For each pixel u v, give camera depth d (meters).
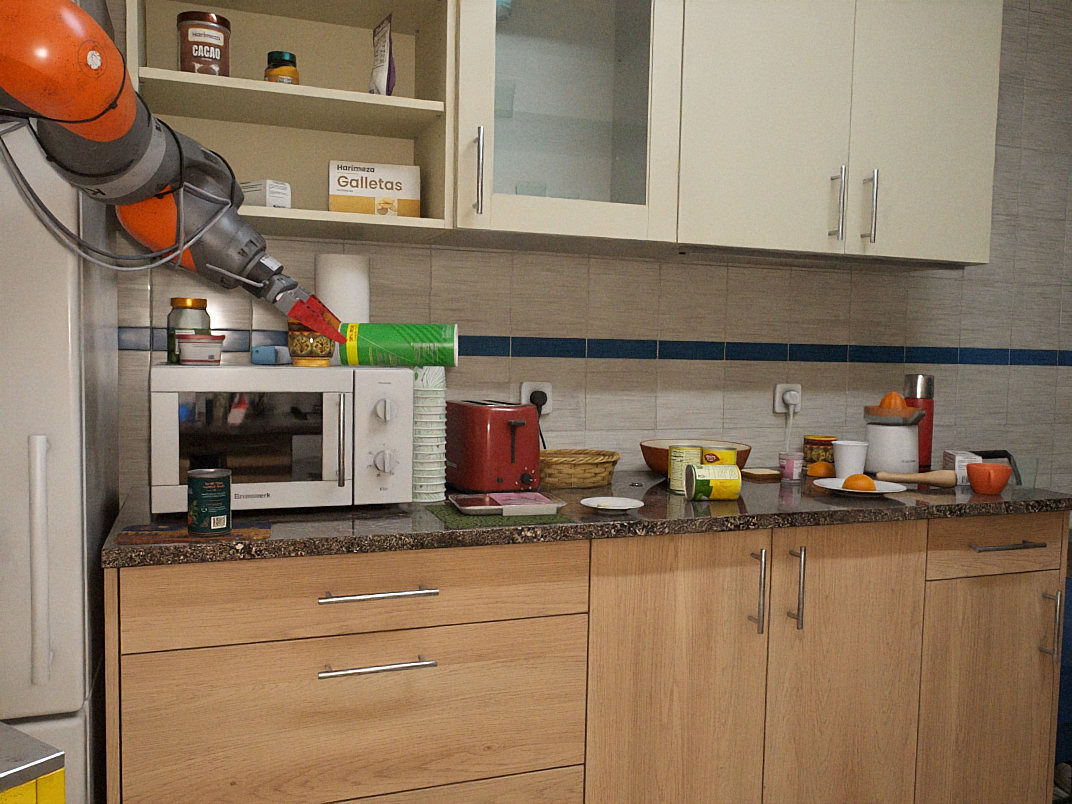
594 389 2.302
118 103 1.006
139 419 1.935
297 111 1.835
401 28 2.011
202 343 1.645
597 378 2.303
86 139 1.021
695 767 1.794
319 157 2.002
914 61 2.166
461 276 2.160
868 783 1.951
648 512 1.752
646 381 2.352
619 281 2.305
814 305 2.518
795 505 1.868
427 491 1.814
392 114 1.844
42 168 1.238
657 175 1.950
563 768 1.692
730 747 1.820
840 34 2.088
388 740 1.570
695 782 1.797
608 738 1.721
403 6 1.880
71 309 1.264
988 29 2.238
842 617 1.895
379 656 1.554
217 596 1.454
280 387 1.624
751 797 1.846
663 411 2.376
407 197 1.920
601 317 2.295
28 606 1.270
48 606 1.231
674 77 1.948
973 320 2.722
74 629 1.293
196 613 1.444
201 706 1.457
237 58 1.929
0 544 1.253
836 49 2.087
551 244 2.057
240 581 1.465
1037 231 2.786
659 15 1.925
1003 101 2.704
